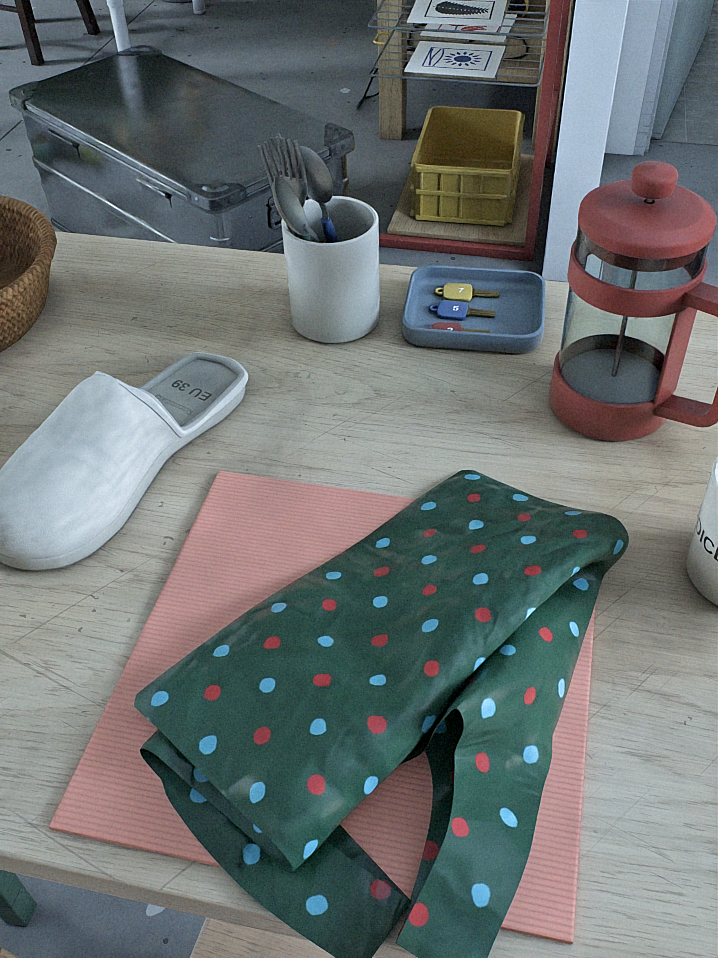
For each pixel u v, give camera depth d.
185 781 0.556
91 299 0.933
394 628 0.596
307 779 0.513
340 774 0.516
